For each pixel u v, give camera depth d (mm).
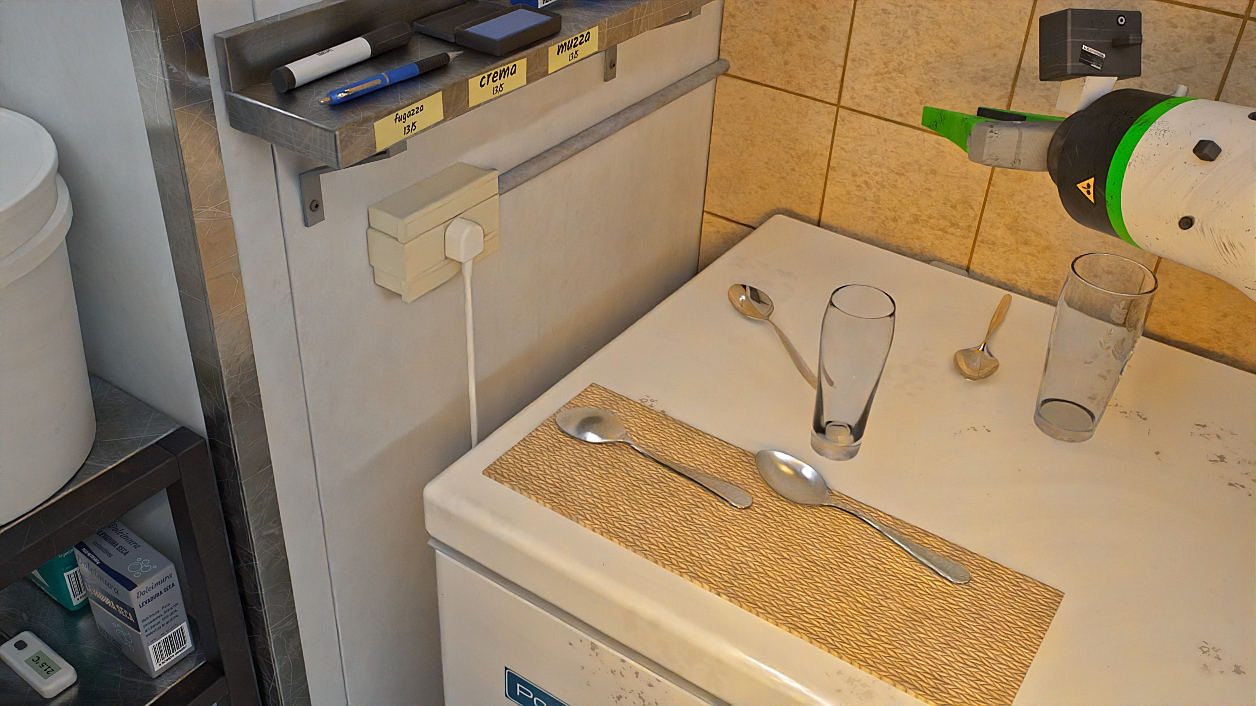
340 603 1164
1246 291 691
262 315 929
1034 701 794
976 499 969
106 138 852
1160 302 1253
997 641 832
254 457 972
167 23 753
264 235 900
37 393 842
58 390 866
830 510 941
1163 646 842
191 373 941
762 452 972
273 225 904
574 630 919
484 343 1219
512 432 1011
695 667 844
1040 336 1189
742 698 829
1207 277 1213
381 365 1082
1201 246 680
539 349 1321
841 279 1265
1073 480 996
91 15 791
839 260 1300
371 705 1287
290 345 969
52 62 847
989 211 1319
